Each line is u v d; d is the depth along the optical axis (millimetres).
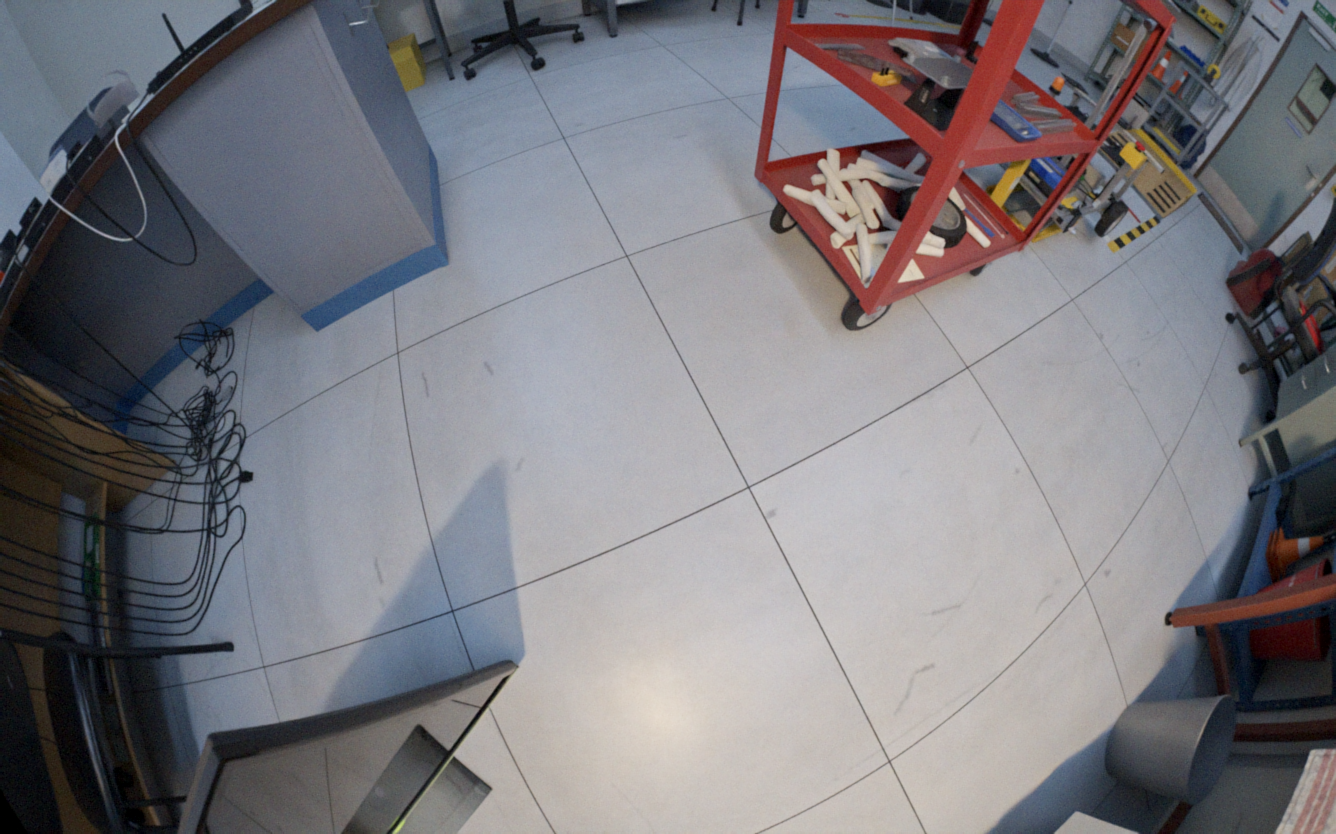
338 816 234
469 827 483
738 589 705
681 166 1157
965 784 514
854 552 729
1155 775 302
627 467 795
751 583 709
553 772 554
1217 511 695
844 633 668
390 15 1335
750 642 666
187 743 388
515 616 675
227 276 835
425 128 1325
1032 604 663
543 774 551
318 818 197
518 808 515
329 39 425
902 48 593
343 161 635
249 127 444
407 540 720
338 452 789
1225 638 512
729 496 774
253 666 554
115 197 385
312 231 710
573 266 994
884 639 659
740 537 743
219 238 734
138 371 755
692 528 750
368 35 638
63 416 287
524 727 588
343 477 766
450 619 664
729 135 1233
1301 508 526
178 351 853
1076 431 824
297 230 683
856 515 758
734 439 820
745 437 822
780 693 626
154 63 594
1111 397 865
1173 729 331
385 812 356
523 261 1003
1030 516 743
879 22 1929
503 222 1065
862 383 872
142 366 759
